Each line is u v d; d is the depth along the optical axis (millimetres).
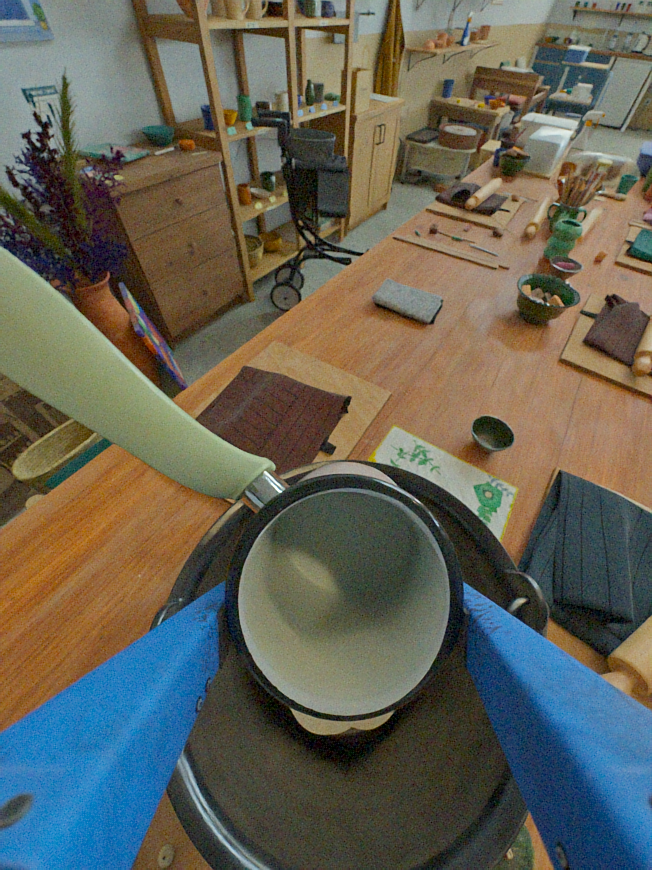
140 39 1487
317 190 1770
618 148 5324
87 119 1460
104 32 1382
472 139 3350
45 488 1069
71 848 51
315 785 314
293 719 432
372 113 2436
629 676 432
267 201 2091
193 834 204
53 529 570
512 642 94
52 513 587
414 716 396
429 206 1469
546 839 68
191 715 91
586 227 1342
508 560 314
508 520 624
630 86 5716
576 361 888
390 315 991
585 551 547
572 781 60
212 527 318
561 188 1529
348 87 2144
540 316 956
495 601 319
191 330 2049
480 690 101
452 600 111
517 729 79
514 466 696
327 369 820
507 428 700
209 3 1641
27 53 1238
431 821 243
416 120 3764
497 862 204
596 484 641
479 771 255
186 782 219
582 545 557
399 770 325
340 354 876
